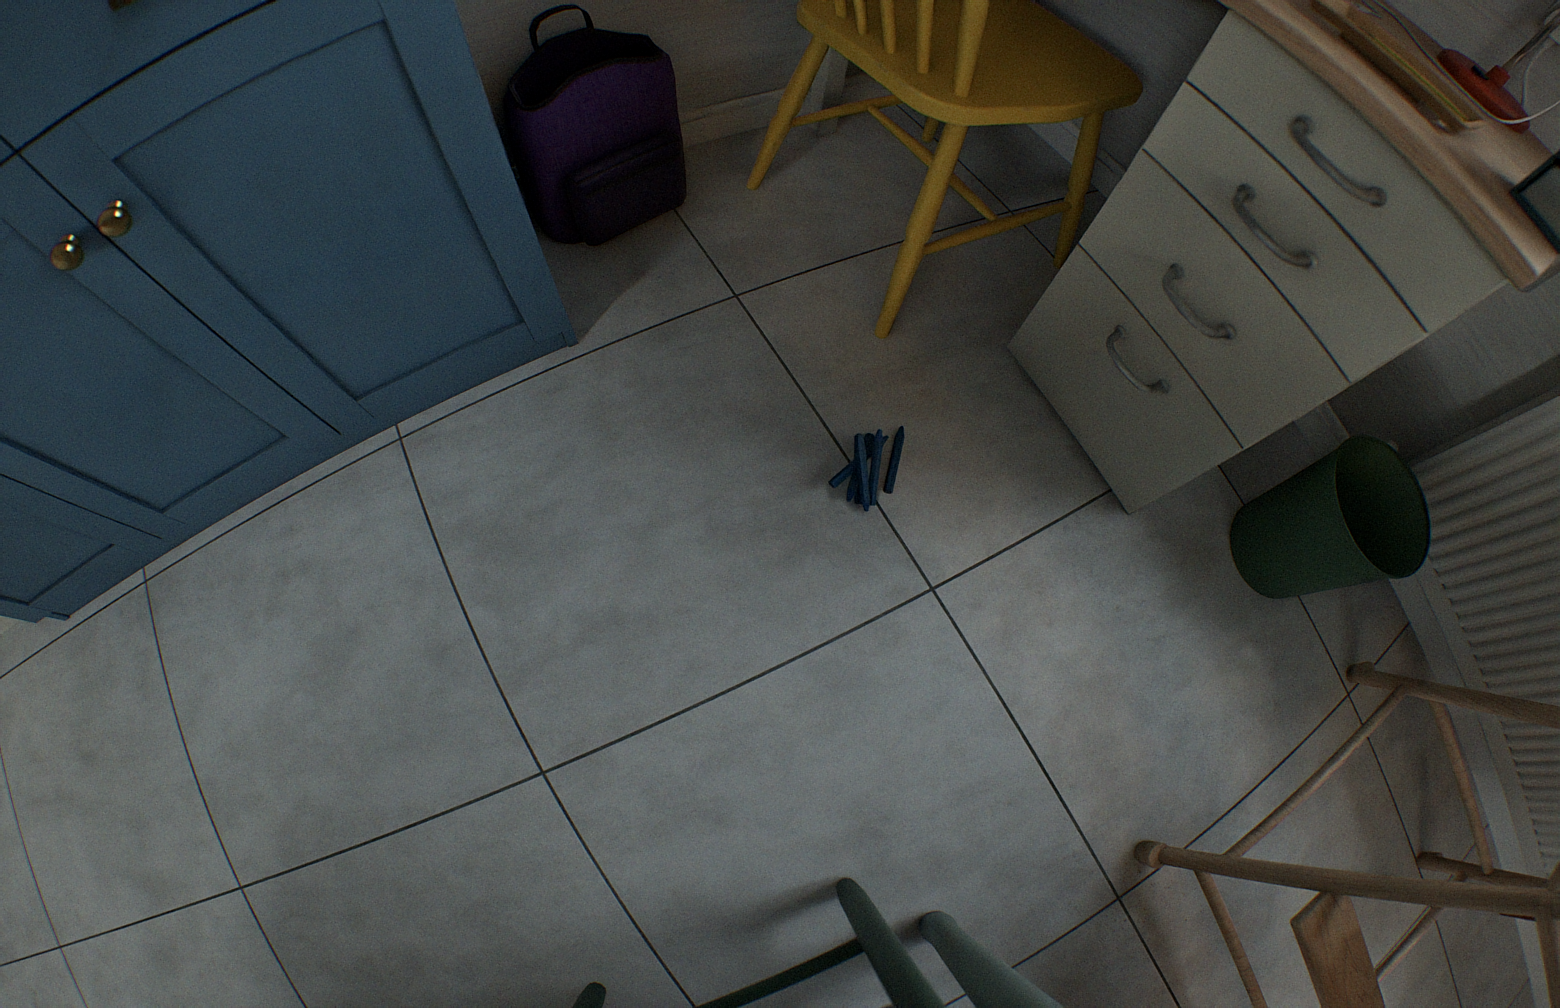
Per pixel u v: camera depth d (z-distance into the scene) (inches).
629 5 32.16
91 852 25.60
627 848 30.71
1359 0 17.25
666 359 40.05
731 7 35.48
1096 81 27.62
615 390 39.15
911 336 41.77
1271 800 32.94
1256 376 24.29
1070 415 38.57
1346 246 17.16
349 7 13.51
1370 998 17.78
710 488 37.48
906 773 32.97
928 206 32.07
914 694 34.41
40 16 7.18
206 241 18.15
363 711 31.77
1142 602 36.87
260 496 35.17
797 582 36.04
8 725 27.25
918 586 36.39
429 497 36.17
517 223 27.20
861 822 31.97
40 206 11.69
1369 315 17.68
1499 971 27.11
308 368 27.64
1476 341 25.69
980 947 24.19
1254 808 32.76
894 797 32.50
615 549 35.97
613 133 34.91
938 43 27.40
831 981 28.79
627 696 33.42
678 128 38.62
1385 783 33.34
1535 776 25.48
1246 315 23.20
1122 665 35.52
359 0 13.48
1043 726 34.15
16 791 25.70
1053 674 35.16
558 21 31.06
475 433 37.68
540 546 35.72
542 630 34.21
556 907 29.23
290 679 31.84
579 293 41.40
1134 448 34.51
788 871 30.87
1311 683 35.67
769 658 34.60
